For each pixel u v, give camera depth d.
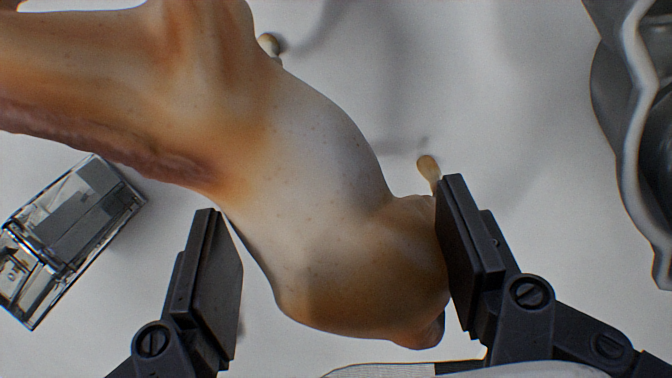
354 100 0.212
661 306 0.260
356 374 0.335
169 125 0.088
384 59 0.198
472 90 0.200
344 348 0.322
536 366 0.063
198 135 0.092
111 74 0.080
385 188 0.122
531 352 0.078
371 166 0.117
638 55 0.094
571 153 0.210
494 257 0.095
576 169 0.215
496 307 0.093
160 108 0.086
